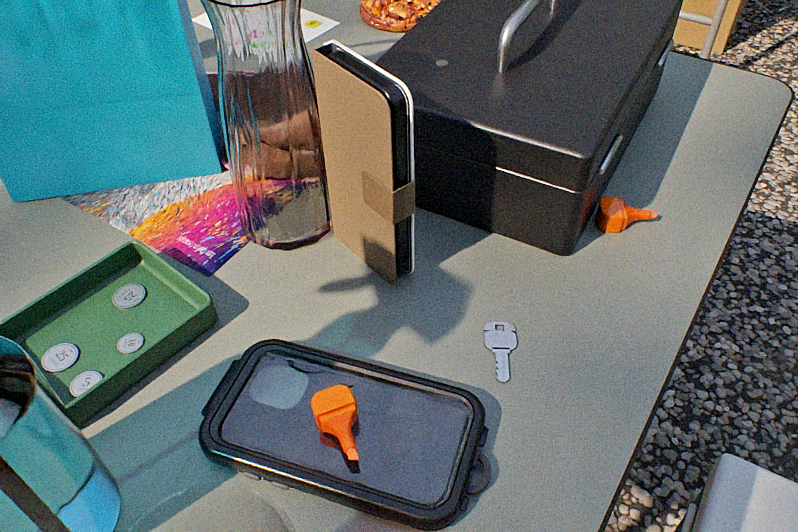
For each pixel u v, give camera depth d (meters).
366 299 0.513
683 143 0.639
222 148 0.619
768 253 1.523
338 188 0.511
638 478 1.161
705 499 0.808
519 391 0.454
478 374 0.464
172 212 0.584
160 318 0.498
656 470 1.170
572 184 0.486
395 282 0.514
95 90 0.538
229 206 0.588
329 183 0.519
